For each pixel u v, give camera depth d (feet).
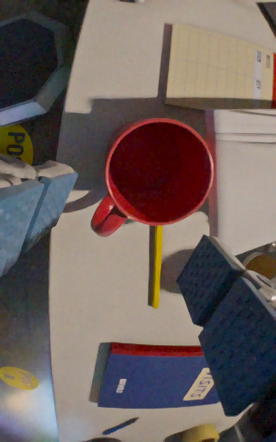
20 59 2.582
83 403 1.439
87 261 1.059
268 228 0.762
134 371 1.258
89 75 0.814
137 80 0.835
